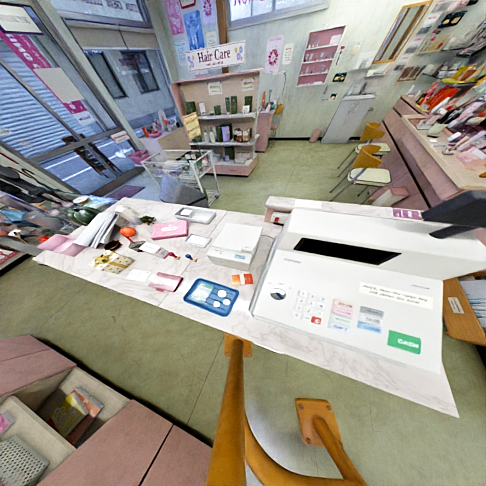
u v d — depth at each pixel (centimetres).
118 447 60.6
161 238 56.6
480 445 69.1
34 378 79.5
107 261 44.0
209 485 22.1
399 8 180.0
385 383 27.5
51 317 128.8
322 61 231.9
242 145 223.6
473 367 85.3
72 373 94.5
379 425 75.5
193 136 121.8
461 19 176.1
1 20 129.4
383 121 275.5
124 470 54.4
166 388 92.3
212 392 89.2
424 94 194.3
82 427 77.1
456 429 72.6
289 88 270.4
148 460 59.3
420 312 22.4
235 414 35.3
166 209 70.4
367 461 69.3
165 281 43.8
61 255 57.3
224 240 39.4
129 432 67.3
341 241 23.4
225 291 41.5
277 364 94.5
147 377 96.6
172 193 109.8
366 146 138.2
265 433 77.4
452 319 95.2
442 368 28.0
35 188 65.3
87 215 57.4
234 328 35.6
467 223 18.1
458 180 91.4
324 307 24.4
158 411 86.3
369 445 72.0
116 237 61.0
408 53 204.7
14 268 170.5
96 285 145.2
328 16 197.1
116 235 61.8
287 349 32.1
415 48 199.9
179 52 266.5
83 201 80.2
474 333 84.5
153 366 100.0
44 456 56.9
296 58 236.6
